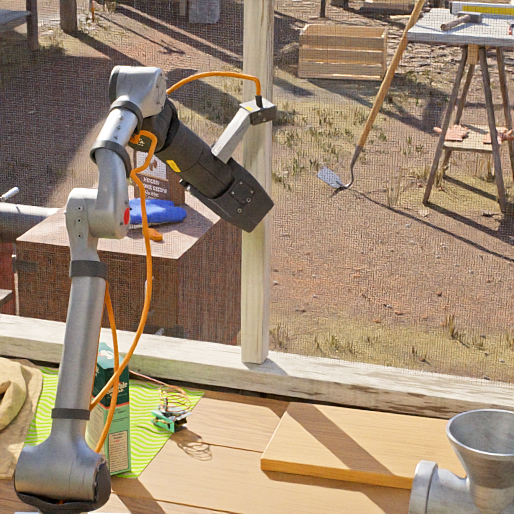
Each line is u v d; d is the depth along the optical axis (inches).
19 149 270.40
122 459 81.05
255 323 91.48
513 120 295.74
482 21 239.04
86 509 71.43
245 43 85.49
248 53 85.64
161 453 83.89
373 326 189.99
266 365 92.33
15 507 77.80
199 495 79.25
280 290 202.53
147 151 81.74
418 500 69.02
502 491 68.14
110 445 80.37
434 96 315.10
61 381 72.46
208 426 87.29
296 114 298.31
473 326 190.40
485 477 67.58
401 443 83.74
